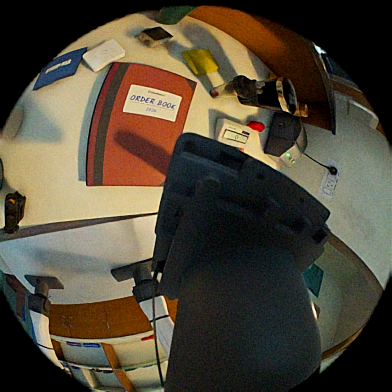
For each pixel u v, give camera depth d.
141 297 0.252
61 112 0.083
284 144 0.307
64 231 0.197
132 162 0.197
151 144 0.198
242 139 0.284
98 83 0.094
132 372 0.315
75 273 0.253
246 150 0.341
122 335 0.530
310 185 0.449
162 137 0.200
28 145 0.060
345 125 0.174
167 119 0.186
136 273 0.337
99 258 0.285
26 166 0.074
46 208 0.139
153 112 0.167
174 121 0.194
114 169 0.185
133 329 0.612
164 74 0.130
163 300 0.257
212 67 0.151
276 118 0.306
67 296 0.257
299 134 0.256
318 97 0.178
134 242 0.326
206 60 0.135
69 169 0.147
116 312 0.691
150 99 0.151
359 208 0.211
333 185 0.333
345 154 0.238
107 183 0.189
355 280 0.731
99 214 0.220
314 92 0.168
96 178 0.174
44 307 0.096
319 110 0.233
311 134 0.375
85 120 0.123
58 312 0.374
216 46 0.115
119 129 0.156
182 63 0.134
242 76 0.124
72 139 0.126
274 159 0.399
